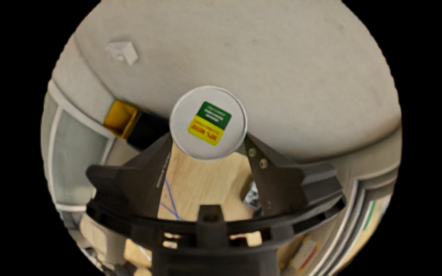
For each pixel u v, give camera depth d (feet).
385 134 0.438
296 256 0.972
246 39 0.661
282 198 0.229
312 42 0.463
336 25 0.259
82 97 2.043
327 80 0.615
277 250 1.087
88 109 2.462
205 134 0.383
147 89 1.929
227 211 1.220
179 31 0.741
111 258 2.261
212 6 0.496
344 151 1.107
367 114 0.543
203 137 0.382
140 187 0.219
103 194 0.167
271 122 1.392
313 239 0.950
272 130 1.533
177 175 1.285
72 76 1.297
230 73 1.004
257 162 0.334
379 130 0.503
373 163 0.603
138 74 1.557
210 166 1.338
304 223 0.187
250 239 1.135
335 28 0.282
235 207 1.237
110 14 0.461
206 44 0.805
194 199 1.231
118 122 3.523
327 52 0.454
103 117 3.272
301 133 1.295
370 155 0.686
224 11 0.515
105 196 0.165
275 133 1.563
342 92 0.601
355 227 0.550
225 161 1.363
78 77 1.568
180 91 1.597
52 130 0.892
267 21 0.489
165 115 2.849
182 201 1.214
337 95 0.651
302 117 1.071
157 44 0.921
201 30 0.696
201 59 0.969
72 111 1.700
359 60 0.316
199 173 1.309
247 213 1.224
